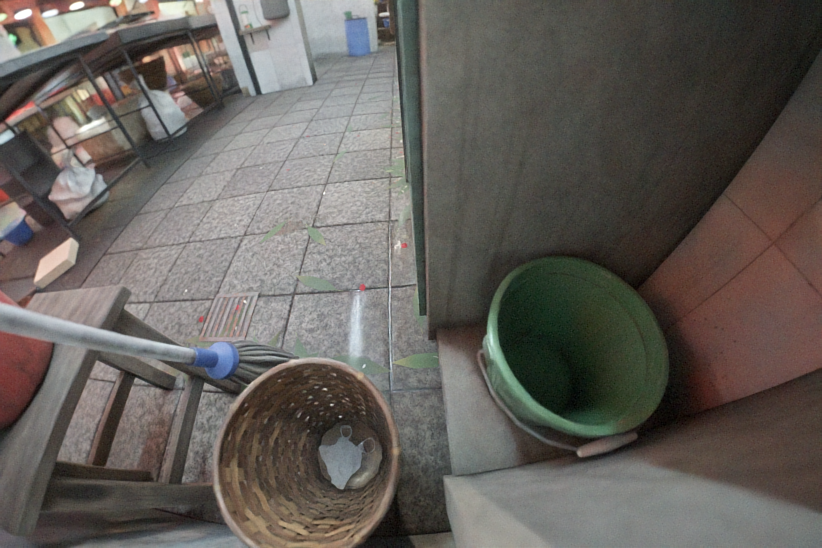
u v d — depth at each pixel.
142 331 0.328
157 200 1.157
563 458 0.383
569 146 0.273
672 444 0.203
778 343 0.252
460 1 0.164
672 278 0.472
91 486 0.183
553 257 0.417
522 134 0.261
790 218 0.233
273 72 2.299
